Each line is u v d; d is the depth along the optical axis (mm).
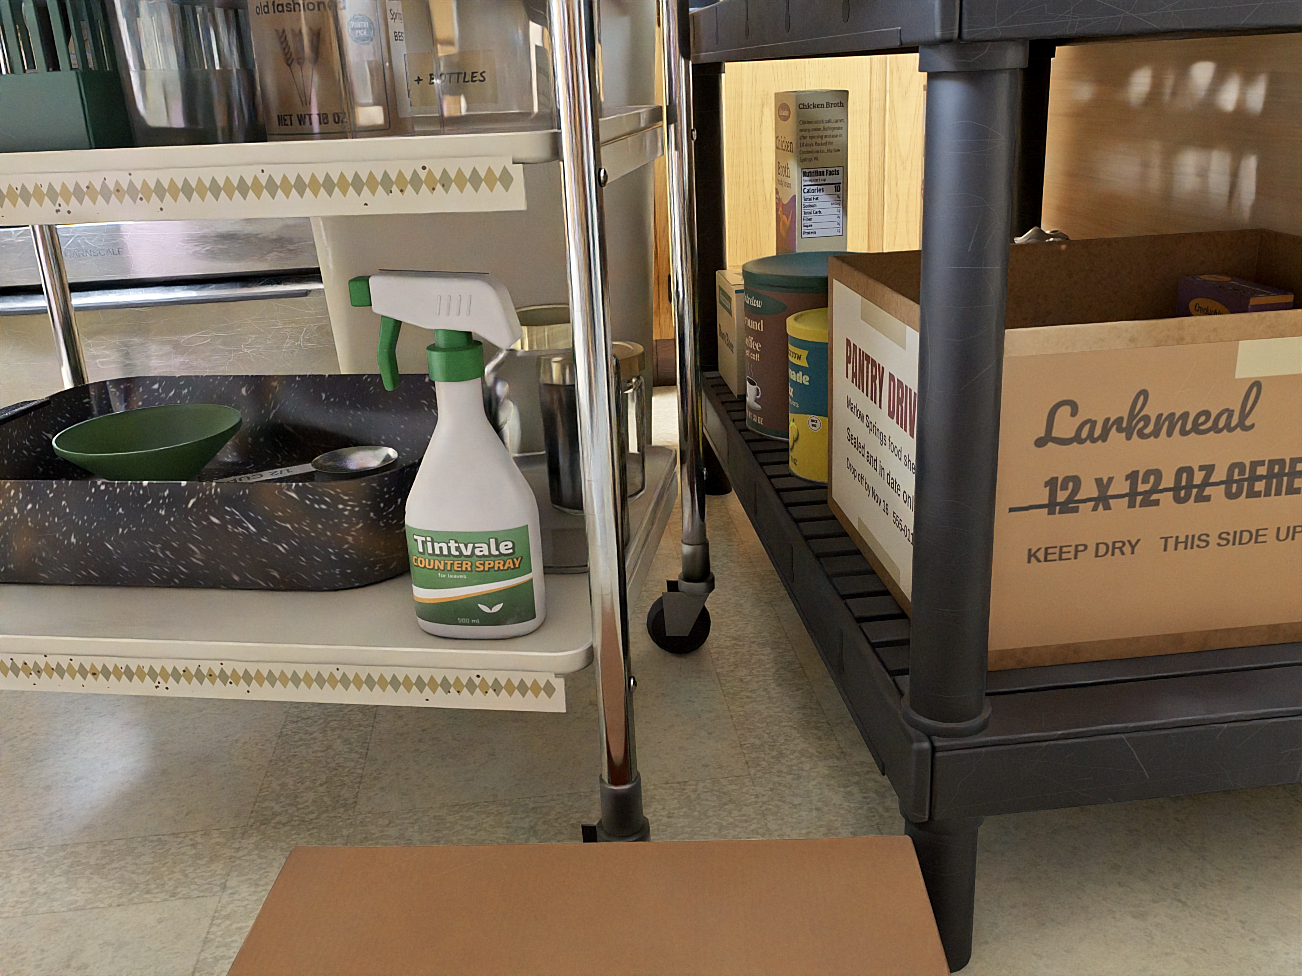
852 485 897
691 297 982
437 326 674
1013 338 642
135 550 809
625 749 695
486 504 695
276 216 615
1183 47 1159
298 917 618
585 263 600
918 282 931
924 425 601
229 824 877
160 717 1032
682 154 943
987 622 636
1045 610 699
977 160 546
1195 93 1144
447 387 684
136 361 1778
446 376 678
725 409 1288
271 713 1030
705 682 1047
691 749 945
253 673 713
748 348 1176
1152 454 673
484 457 694
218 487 774
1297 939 715
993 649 704
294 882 645
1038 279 941
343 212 608
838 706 998
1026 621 700
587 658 688
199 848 851
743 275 1160
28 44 845
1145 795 665
